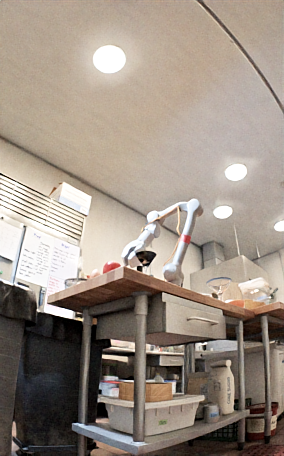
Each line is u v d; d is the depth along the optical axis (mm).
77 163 3917
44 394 1008
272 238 5790
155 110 3090
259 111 2959
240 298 2127
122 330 1042
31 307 773
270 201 4586
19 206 2261
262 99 2793
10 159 3393
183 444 1302
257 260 6691
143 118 3204
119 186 4384
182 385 3102
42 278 2138
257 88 2667
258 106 2894
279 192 4344
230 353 1873
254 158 3697
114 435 779
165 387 935
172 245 5415
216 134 3371
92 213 4185
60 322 1206
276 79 2505
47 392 1023
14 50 2239
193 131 3355
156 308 958
